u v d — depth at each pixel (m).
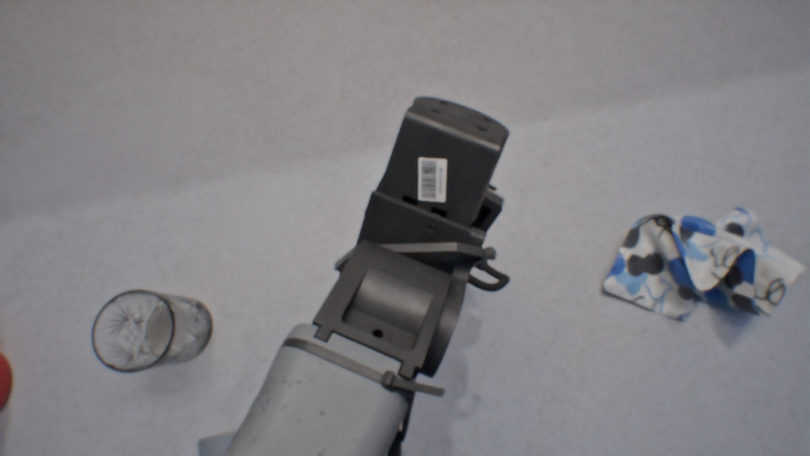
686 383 0.507
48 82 0.588
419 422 0.497
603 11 0.614
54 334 0.517
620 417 0.499
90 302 0.525
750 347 0.516
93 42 0.602
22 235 0.543
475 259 0.241
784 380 0.508
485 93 0.586
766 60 0.598
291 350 0.176
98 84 0.588
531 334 0.518
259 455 0.149
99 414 0.498
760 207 0.553
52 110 0.579
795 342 0.517
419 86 0.588
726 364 0.511
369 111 0.580
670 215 0.550
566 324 0.521
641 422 0.497
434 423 0.497
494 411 0.500
